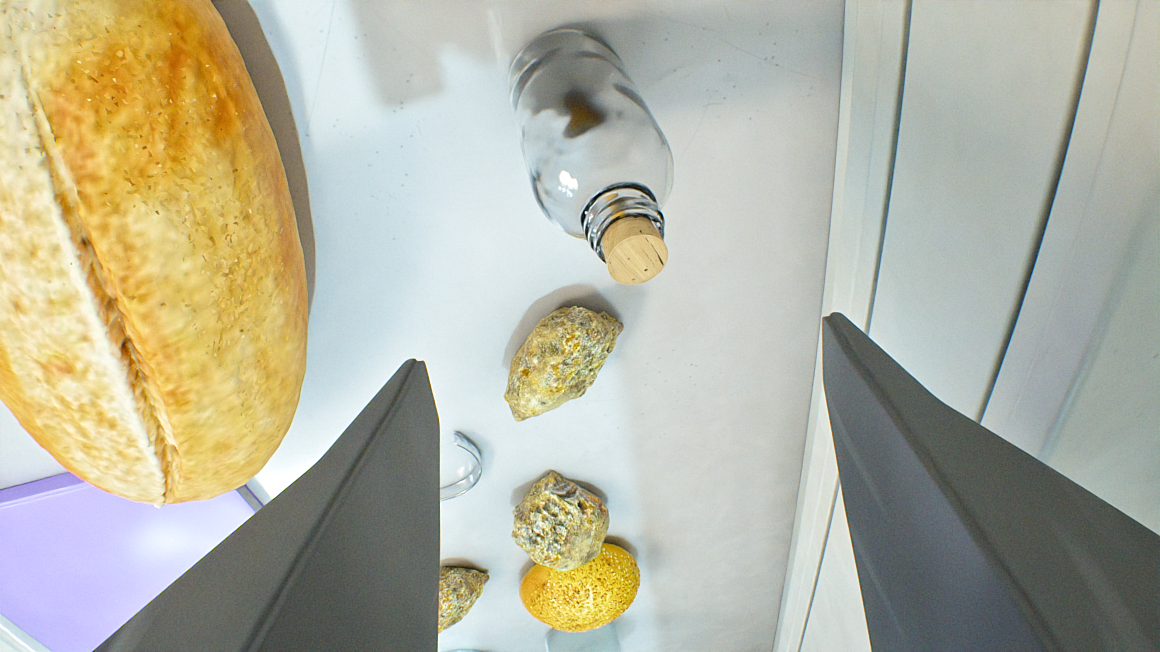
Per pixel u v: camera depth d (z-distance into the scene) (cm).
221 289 20.8
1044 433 11.1
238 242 20.8
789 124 29.0
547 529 39.5
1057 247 10.0
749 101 28.0
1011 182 10.8
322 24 23.1
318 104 24.9
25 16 15.0
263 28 22.7
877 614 9.4
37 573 37.4
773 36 26.4
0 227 16.9
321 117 25.2
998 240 11.6
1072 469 11.8
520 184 28.6
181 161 18.6
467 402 35.8
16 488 33.7
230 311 21.4
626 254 18.5
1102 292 9.1
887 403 8.6
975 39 10.7
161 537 36.9
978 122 11.3
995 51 10.3
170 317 19.7
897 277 15.6
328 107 25.0
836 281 18.8
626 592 45.1
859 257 17.2
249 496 36.9
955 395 14.1
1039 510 6.4
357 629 8.2
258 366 23.4
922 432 7.9
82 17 15.8
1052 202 10.2
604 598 44.2
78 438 22.2
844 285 18.4
